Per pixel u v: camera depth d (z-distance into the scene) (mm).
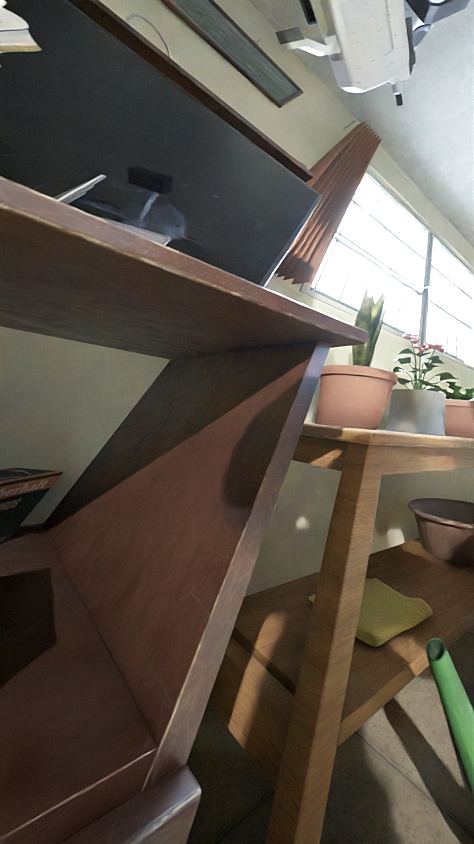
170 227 350
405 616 392
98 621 188
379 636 351
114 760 118
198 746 330
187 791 117
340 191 993
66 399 405
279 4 1144
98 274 178
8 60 287
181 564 183
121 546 226
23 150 271
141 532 224
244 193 456
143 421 366
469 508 784
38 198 132
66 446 390
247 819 274
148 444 316
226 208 420
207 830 265
